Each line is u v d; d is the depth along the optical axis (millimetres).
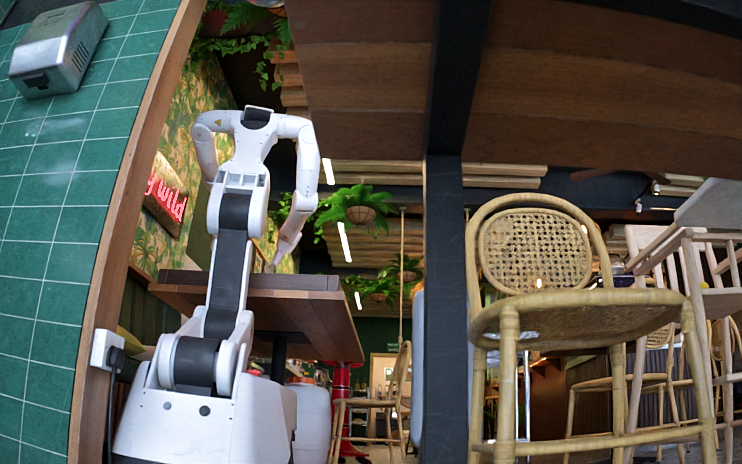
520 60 638
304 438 2748
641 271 1360
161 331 2982
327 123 800
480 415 1011
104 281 1015
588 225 1219
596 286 3864
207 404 1148
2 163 1151
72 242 1038
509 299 761
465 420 621
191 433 1090
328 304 1847
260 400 1244
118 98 1209
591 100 700
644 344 1311
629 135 773
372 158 895
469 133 808
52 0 1475
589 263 1172
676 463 1921
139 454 1025
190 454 1054
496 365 3977
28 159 1148
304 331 2330
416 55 645
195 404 1142
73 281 998
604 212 5555
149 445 1046
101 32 1301
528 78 670
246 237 1689
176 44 1320
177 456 1044
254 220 1678
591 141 802
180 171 3530
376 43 628
